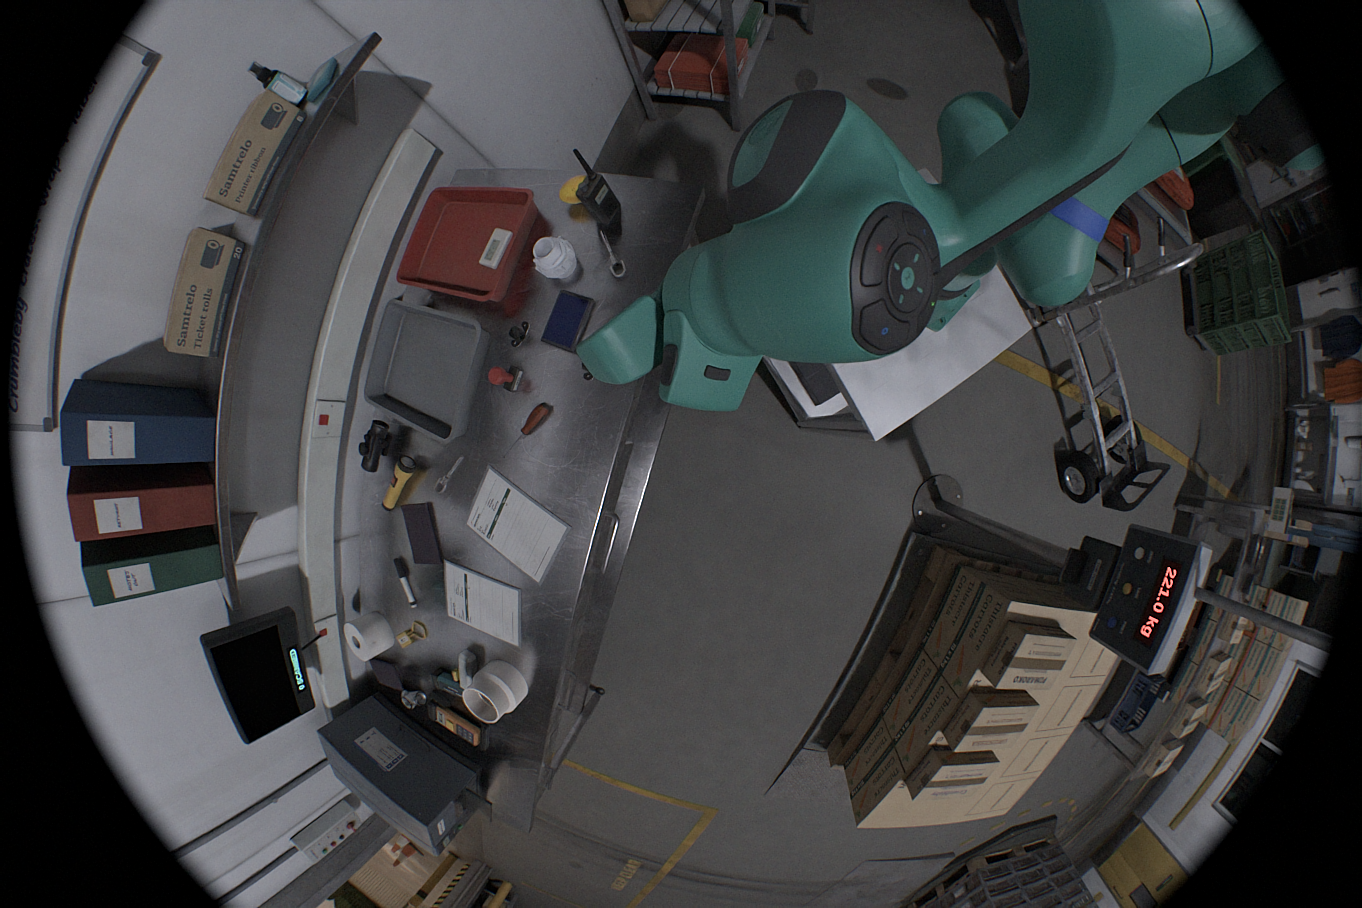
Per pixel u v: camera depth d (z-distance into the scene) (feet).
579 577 2.336
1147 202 2.374
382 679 2.581
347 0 0.822
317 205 1.592
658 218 2.336
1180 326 3.801
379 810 1.552
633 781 5.248
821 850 4.592
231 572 0.971
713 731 5.095
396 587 2.588
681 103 5.512
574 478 2.357
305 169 1.366
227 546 0.966
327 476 2.189
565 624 2.343
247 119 0.600
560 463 2.373
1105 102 0.234
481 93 2.490
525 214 2.272
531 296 2.445
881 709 4.144
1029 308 4.246
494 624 2.411
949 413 4.795
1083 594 1.641
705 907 4.809
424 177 2.418
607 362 1.021
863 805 3.068
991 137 0.806
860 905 4.026
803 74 5.220
